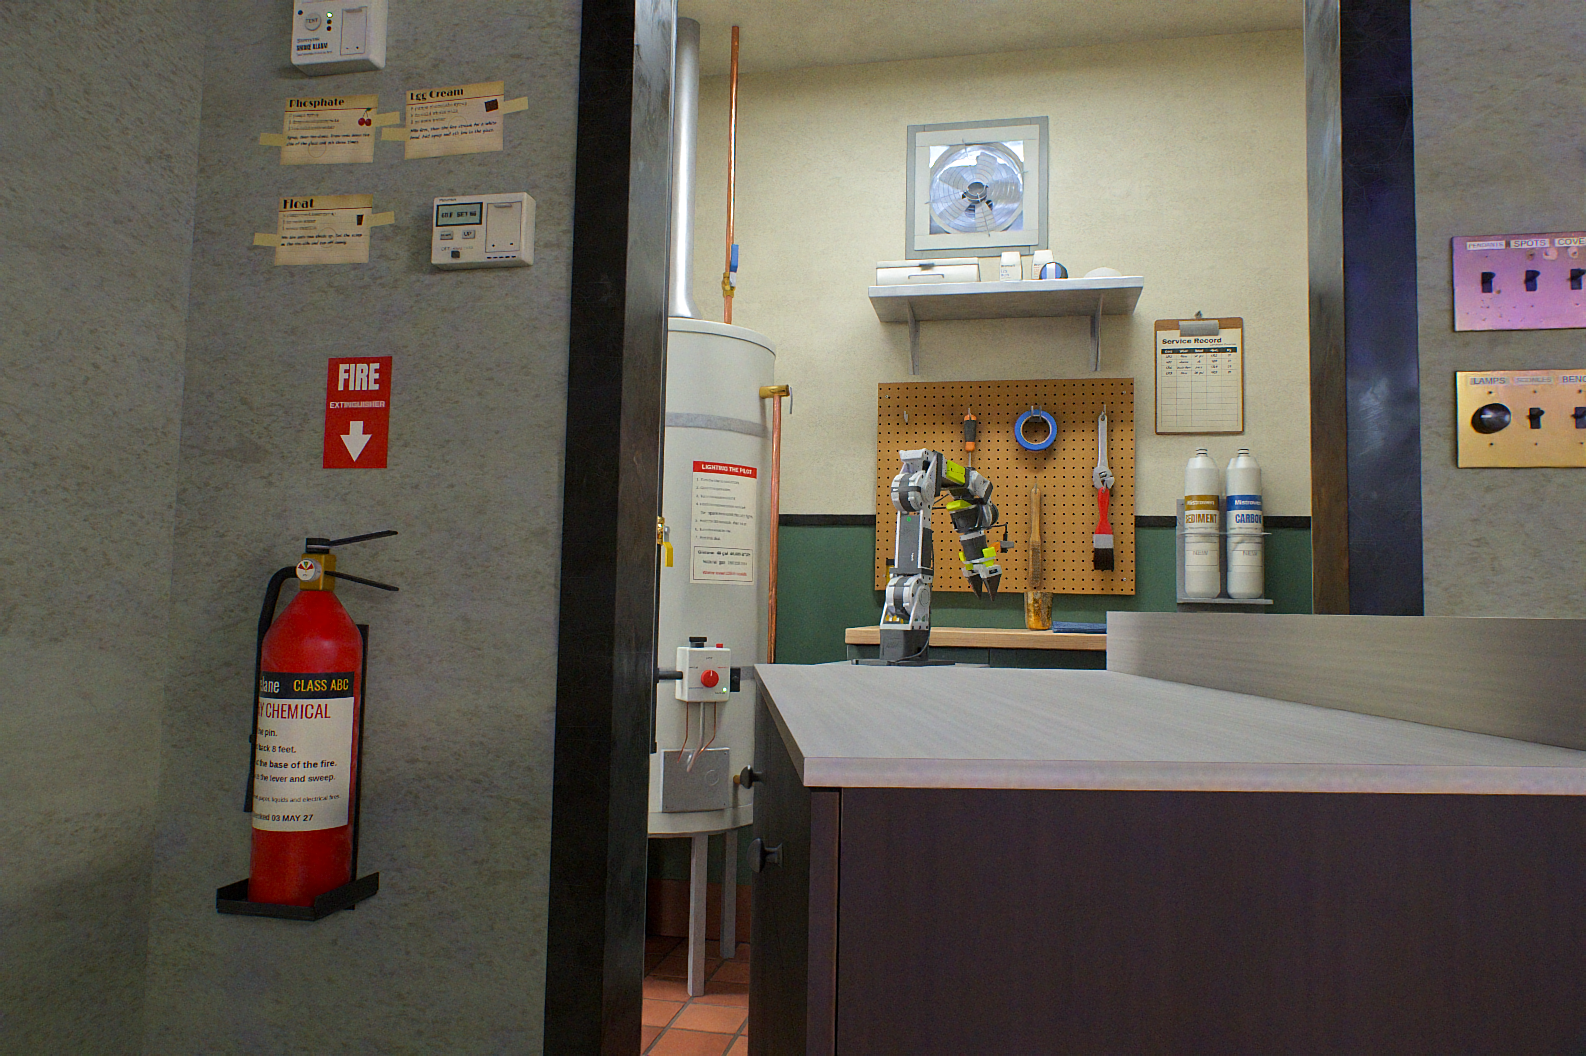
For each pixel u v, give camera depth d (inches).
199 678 62.06
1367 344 50.71
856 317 124.73
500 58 61.26
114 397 58.92
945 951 22.14
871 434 123.33
